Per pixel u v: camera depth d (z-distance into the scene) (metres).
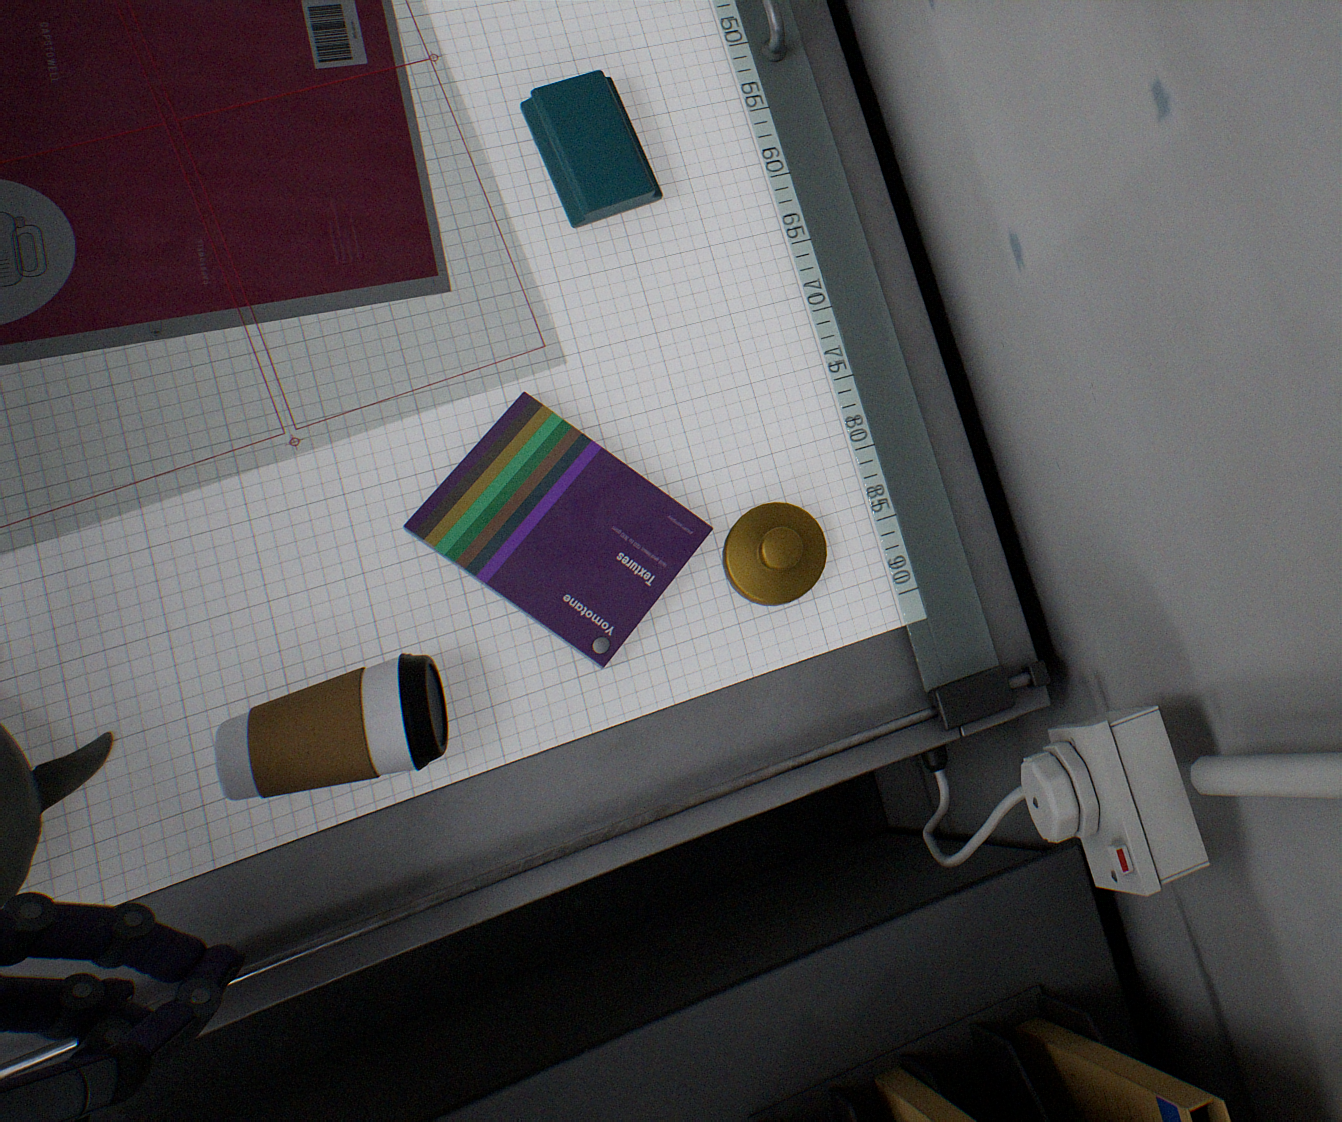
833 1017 1.143
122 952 0.866
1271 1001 1.014
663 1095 1.106
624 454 1.162
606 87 1.192
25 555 1.058
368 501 1.112
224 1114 1.569
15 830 0.993
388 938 1.053
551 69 1.220
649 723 1.121
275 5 1.180
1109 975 1.198
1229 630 0.939
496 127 1.198
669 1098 1.107
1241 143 0.792
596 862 1.092
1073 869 1.209
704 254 1.214
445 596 1.109
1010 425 1.203
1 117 1.117
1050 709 1.275
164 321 1.109
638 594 1.123
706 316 1.202
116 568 1.067
